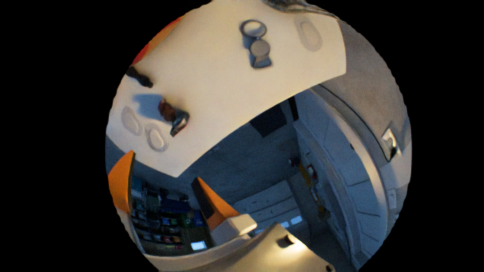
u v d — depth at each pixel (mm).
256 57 103
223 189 2917
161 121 118
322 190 1345
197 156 224
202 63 87
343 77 249
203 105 139
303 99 993
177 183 1817
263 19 51
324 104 516
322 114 797
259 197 4607
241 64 110
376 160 247
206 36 55
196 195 58
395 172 100
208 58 85
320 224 3042
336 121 487
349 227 673
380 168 219
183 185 1973
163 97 92
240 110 175
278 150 2165
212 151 1493
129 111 53
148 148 134
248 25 58
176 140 163
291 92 175
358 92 218
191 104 128
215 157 1630
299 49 101
